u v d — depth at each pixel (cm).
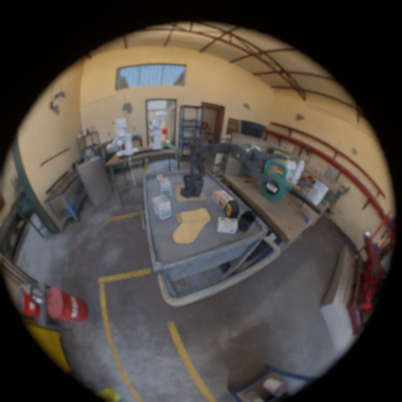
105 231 134.2
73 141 133.9
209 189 65.8
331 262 112.0
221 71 151.6
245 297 93.4
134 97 166.6
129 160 129.0
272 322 71.1
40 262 65.8
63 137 92.7
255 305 86.7
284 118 256.3
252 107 274.7
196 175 45.6
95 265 98.6
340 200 173.7
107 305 73.0
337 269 95.7
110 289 85.2
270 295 92.6
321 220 200.7
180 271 43.7
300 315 68.3
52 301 28.1
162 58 84.9
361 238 97.4
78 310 48.4
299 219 49.4
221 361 48.5
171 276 44.8
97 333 48.4
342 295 48.6
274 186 51.1
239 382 26.8
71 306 42.4
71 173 142.7
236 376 33.5
